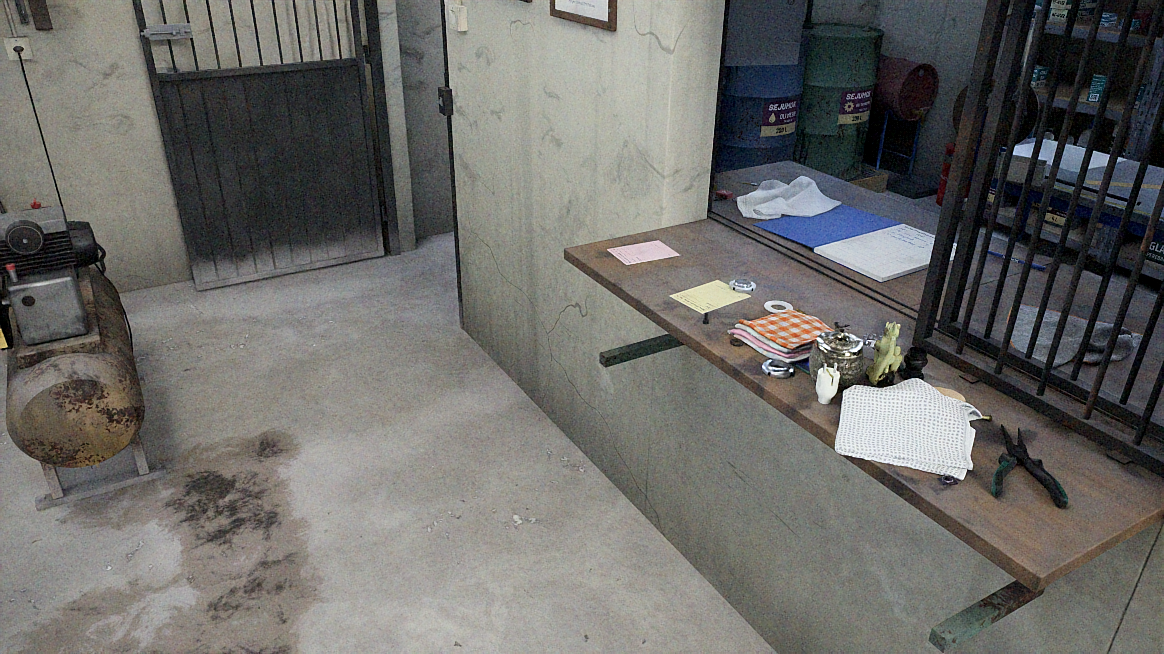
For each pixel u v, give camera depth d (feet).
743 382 5.190
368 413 10.486
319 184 13.736
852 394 4.727
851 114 17.200
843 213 7.659
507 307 10.797
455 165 11.249
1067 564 3.756
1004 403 4.898
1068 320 5.678
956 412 4.570
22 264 8.117
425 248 15.219
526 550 8.373
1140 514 4.042
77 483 9.203
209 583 7.926
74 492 8.941
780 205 7.698
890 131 19.481
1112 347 4.393
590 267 6.563
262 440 9.952
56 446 8.164
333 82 13.210
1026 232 15.664
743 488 7.166
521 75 8.998
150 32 11.620
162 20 12.179
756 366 5.235
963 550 5.259
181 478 9.303
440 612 7.649
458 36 10.204
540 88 8.695
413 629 7.471
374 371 11.384
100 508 8.845
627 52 7.196
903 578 5.765
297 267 14.089
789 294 6.166
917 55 18.408
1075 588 4.641
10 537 8.441
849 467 5.979
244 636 7.378
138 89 12.381
